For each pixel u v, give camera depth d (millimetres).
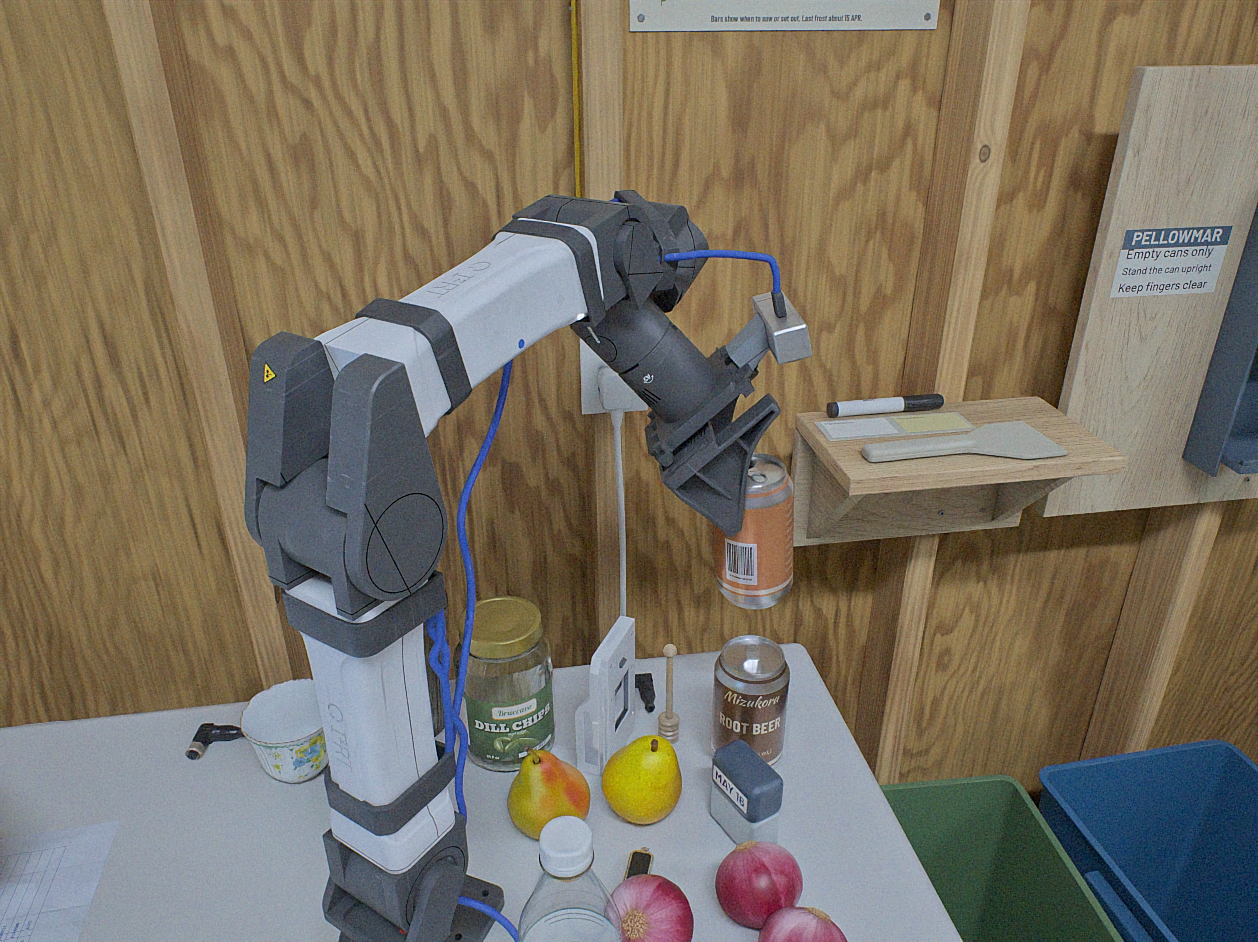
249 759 855
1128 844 1381
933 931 694
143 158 827
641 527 1192
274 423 469
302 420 475
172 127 822
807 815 794
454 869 596
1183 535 1253
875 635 1302
